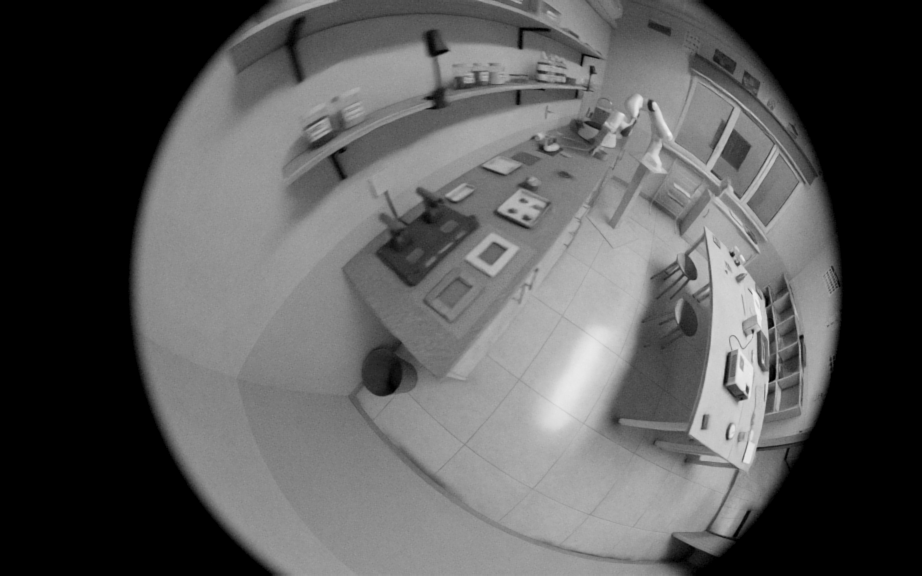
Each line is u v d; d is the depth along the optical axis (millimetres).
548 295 1596
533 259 672
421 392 1254
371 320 1015
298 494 214
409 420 1151
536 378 1290
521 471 966
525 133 1132
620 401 1145
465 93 438
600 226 1970
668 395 1091
